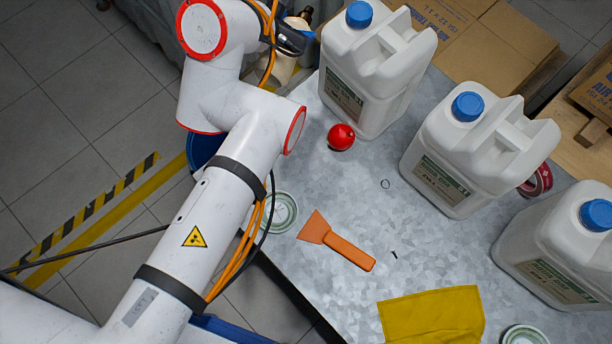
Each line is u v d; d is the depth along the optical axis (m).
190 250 0.485
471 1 1.545
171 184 1.797
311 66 1.970
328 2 1.710
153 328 0.444
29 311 0.438
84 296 1.647
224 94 0.601
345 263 0.905
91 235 1.723
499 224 0.935
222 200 0.521
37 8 2.083
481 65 1.461
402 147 0.993
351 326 0.864
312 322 1.621
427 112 1.023
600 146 1.083
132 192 1.782
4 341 0.407
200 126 0.625
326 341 1.599
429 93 1.040
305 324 1.618
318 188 0.959
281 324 1.618
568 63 2.002
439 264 0.905
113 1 2.079
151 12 1.405
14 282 0.518
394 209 0.944
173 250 0.483
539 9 2.101
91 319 1.620
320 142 0.996
